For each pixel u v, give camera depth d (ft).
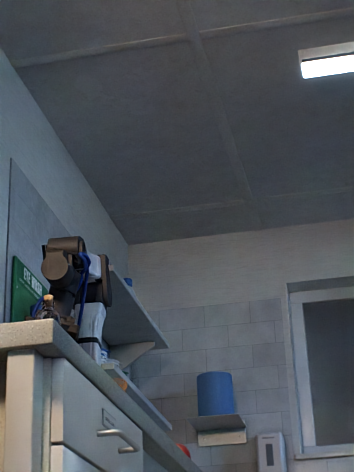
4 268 9.691
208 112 11.654
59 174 11.909
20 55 10.503
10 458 4.369
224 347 14.018
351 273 14.095
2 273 9.621
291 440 13.293
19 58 10.552
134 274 14.799
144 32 10.207
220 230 14.648
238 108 11.595
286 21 10.097
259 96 11.376
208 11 9.928
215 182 13.261
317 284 14.335
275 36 10.344
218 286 14.439
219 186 13.370
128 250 14.983
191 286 14.528
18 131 10.601
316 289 14.514
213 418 12.976
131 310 11.965
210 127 11.965
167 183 13.243
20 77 10.875
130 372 14.121
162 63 10.719
